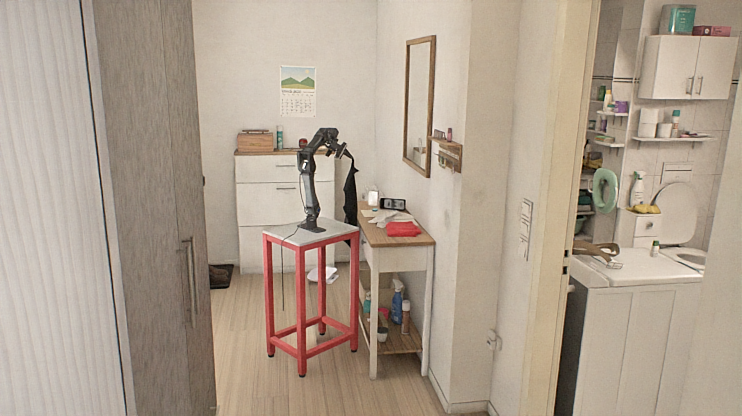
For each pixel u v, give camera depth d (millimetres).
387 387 2992
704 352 1279
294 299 4110
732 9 3745
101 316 1001
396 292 3336
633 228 3801
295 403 2836
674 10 3536
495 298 2652
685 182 4001
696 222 4122
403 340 3166
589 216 5529
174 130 1518
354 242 3166
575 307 2456
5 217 930
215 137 4480
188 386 1629
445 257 2750
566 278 2232
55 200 936
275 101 4488
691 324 2480
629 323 2421
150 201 1219
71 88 897
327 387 2983
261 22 4317
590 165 5348
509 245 2499
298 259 2890
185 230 1648
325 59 4471
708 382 1269
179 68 1620
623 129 3871
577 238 5452
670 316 2452
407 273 3604
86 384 1029
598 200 4130
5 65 872
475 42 2321
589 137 5868
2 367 994
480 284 2618
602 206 4059
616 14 5345
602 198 4135
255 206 4427
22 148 907
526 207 2288
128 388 1047
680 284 2415
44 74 885
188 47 1794
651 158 3921
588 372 2454
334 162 4700
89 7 873
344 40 4458
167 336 1358
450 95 2601
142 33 1187
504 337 2584
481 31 2313
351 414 2753
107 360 1024
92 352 1015
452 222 2622
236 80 4396
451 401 2760
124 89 1037
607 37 5500
